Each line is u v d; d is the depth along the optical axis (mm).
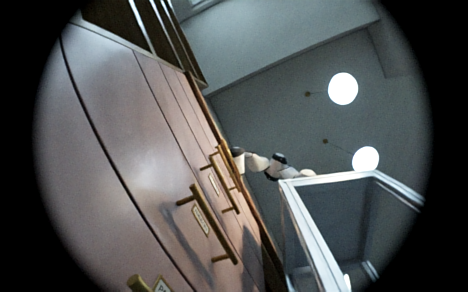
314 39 2611
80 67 195
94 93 206
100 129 195
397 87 3055
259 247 652
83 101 184
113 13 574
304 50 2839
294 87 3208
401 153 3290
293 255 683
